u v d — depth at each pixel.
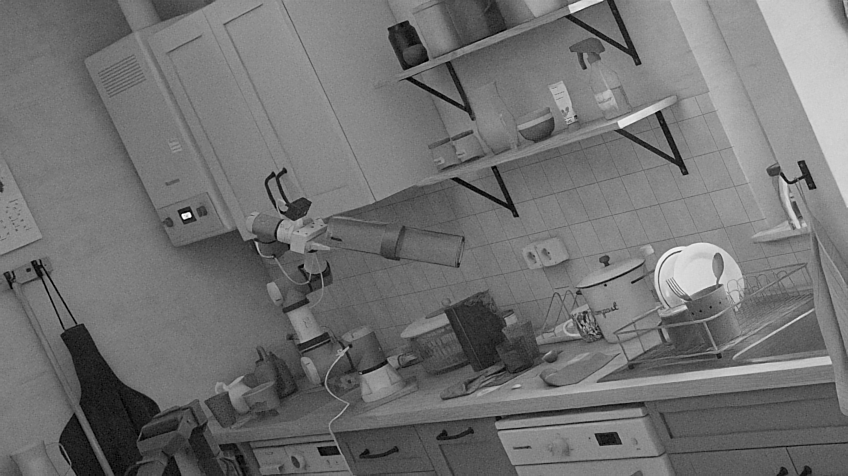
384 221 5.898
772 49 3.407
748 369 3.961
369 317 6.209
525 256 5.332
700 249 4.498
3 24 6.212
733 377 3.969
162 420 3.339
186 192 6.120
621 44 4.745
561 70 4.963
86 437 6.125
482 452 4.898
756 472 4.077
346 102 5.283
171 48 5.754
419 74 5.435
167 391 6.326
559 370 4.754
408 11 5.360
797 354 3.910
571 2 4.609
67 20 6.338
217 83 5.651
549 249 5.234
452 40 5.044
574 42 4.877
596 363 4.650
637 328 4.789
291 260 6.439
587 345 4.950
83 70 6.341
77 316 6.193
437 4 5.034
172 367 6.350
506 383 4.876
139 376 6.280
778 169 4.496
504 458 4.814
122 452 6.123
